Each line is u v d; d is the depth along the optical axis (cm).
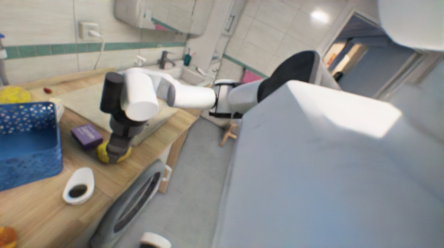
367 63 202.2
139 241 89.2
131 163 49.6
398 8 6.4
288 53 167.6
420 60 135.6
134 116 31.3
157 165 80.1
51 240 29.3
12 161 29.2
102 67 85.5
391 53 169.2
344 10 137.8
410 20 6.2
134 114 30.9
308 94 11.7
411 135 5.2
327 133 7.1
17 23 47.1
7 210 29.6
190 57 149.5
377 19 132.6
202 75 151.2
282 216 5.2
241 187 7.5
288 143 8.0
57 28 58.1
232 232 5.8
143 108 30.8
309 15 147.4
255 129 11.3
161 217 113.0
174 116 77.7
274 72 27.7
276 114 11.3
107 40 80.2
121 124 34.8
